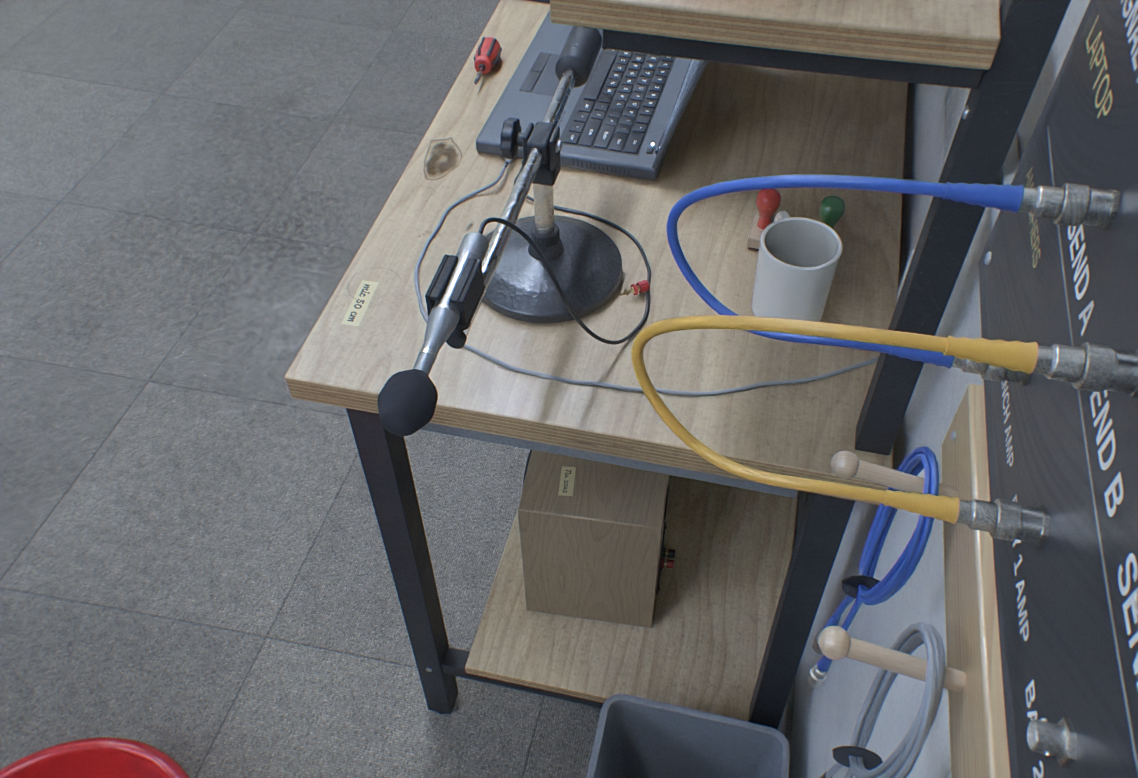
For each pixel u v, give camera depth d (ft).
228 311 7.515
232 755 5.319
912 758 1.845
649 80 4.379
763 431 3.163
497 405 3.227
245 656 5.679
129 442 6.686
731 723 4.356
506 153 3.232
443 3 10.613
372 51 9.971
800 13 2.100
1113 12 1.345
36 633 5.786
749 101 4.407
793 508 5.574
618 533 4.455
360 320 3.481
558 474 4.566
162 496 6.399
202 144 8.900
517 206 2.994
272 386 7.021
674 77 4.406
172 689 5.557
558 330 3.458
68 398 6.937
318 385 3.292
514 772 5.254
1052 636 1.144
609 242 3.685
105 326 7.397
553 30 4.661
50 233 8.073
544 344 3.412
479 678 5.029
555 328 3.464
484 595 5.931
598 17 2.176
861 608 3.525
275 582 5.988
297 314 7.502
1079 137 1.375
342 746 5.344
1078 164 1.355
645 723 4.526
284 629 5.786
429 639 4.784
